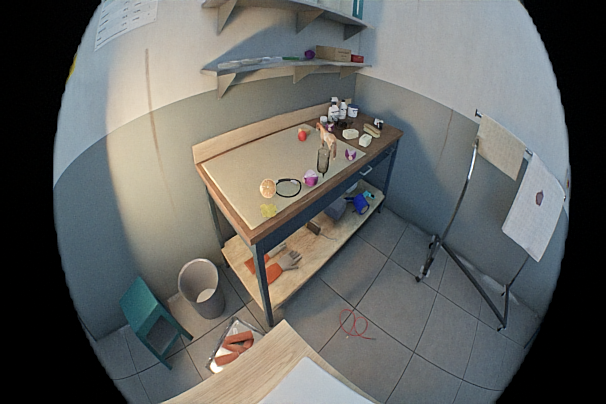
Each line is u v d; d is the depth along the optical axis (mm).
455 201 1683
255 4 911
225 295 1361
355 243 1903
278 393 319
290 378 353
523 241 838
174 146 962
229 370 427
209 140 1114
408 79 1692
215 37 897
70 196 371
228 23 914
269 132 1465
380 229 2061
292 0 872
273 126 1473
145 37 573
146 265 975
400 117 1893
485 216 1439
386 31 1652
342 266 1695
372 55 1866
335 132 1582
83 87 327
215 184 961
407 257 1777
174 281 1210
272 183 901
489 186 1352
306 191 980
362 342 1175
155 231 996
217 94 1066
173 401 265
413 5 1336
